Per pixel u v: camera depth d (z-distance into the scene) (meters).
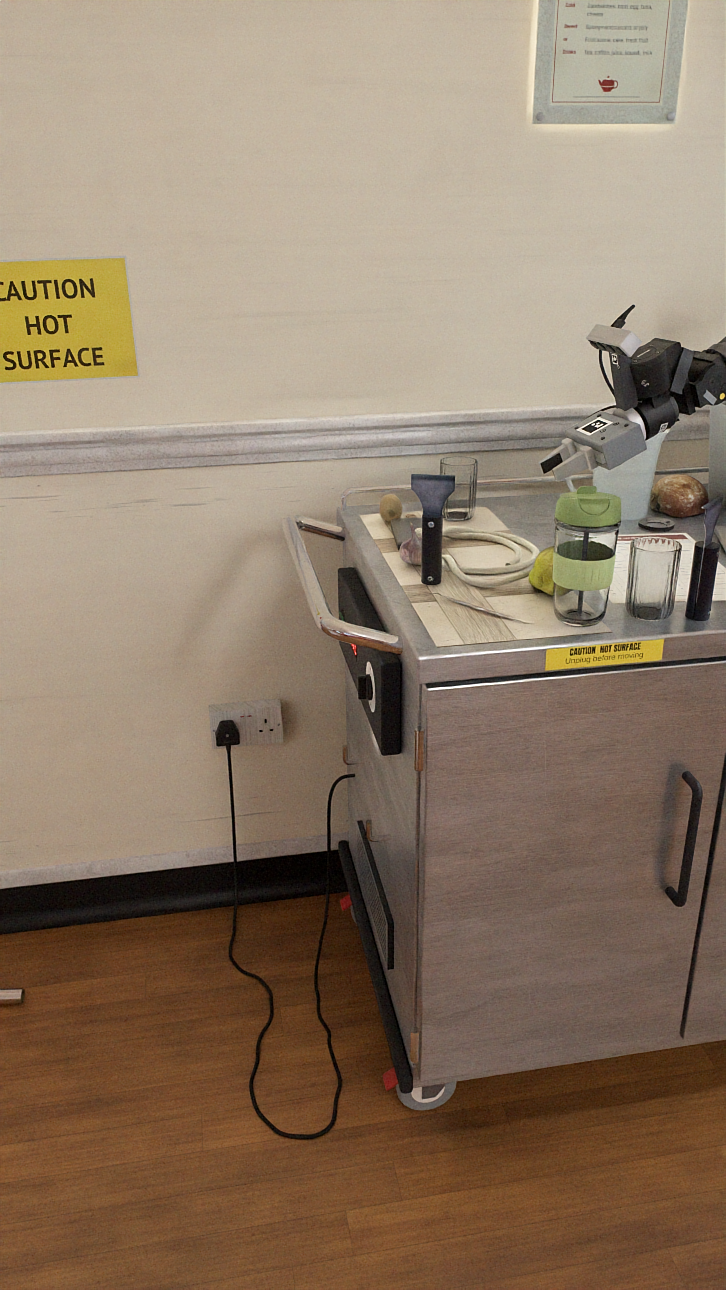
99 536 1.856
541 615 1.353
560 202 1.754
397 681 1.397
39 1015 1.931
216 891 2.230
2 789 2.037
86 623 1.922
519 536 1.662
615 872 1.443
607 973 1.525
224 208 1.663
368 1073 1.795
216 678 2.019
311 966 2.044
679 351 1.351
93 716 2.005
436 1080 1.606
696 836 1.390
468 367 1.846
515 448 1.919
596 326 1.368
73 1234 1.524
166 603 1.933
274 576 1.949
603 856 1.427
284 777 2.144
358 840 1.898
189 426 1.781
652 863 1.449
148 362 1.743
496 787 1.343
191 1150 1.655
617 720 1.333
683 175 1.772
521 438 1.902
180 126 1.602
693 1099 1.736
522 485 1.962
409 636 1.297
